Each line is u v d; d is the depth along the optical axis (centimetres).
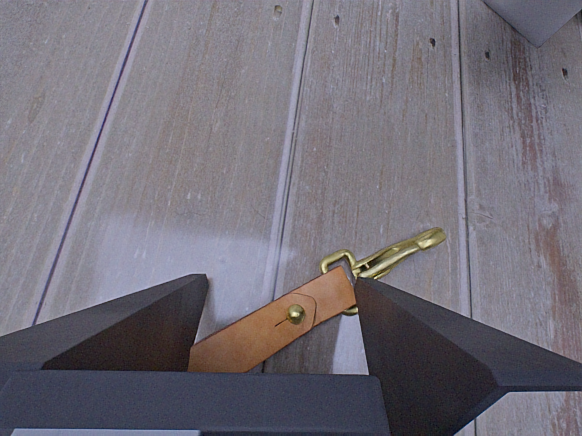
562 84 22.2
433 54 21.4
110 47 18.2
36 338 5.8
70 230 15.1
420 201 18.1
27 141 16.0
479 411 5.5
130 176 16.3
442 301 16.6
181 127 17.4
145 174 16.4
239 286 15.5
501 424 15.3
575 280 18.1
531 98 21.5
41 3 18.4
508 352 5.7
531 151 20.2
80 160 16.1
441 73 21.0
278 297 15.6
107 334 6.4
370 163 18.4
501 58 22.1
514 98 21.2
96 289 14.6
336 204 17.4
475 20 22.8
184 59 18.6
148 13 19.2
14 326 13.7
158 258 15.3
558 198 19.5
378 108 19.5
